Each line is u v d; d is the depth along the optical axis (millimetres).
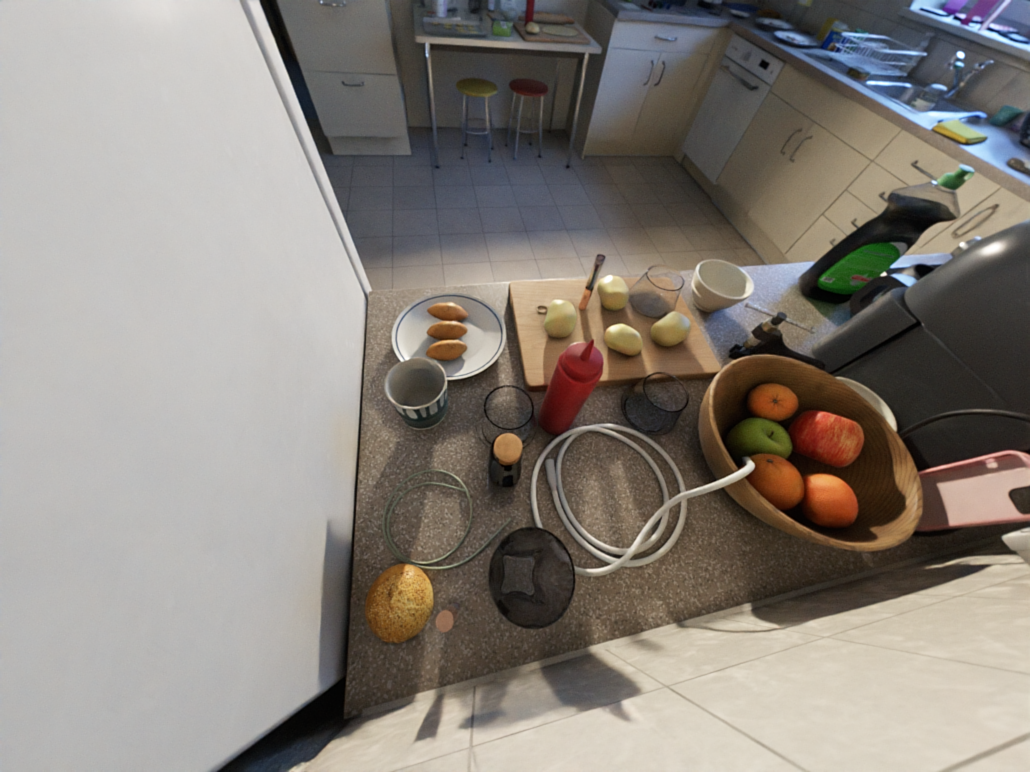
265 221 298
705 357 589
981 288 406
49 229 133
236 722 198
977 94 1645
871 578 420
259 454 250
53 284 132
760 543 449
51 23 143
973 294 413
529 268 2057
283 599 258
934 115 1513
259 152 301
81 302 142
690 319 637
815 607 354
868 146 1642
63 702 120
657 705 221
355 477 451
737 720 186
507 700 286
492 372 558
